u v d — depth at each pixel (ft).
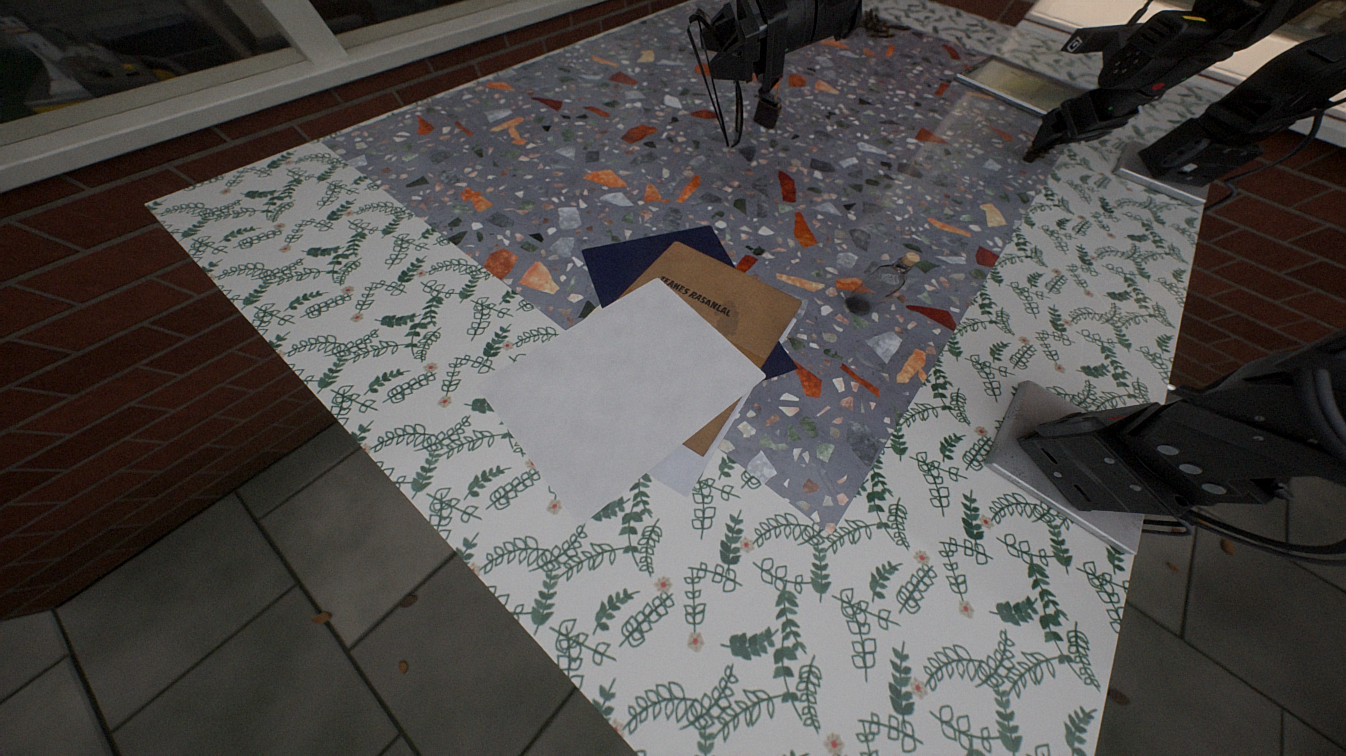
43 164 1.581
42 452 2.266
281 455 3.645
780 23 1.071
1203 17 1.254
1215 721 3.098
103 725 2.711
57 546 2.694
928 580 0.968
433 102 1.895
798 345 1.302
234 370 2.771
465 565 3.310
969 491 1.089
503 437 1.083
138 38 5.119
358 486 3.576
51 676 2.799
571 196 1.609
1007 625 0.930
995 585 0.972
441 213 1.511
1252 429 0.697
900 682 0.861
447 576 3.262
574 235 1.496
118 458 2.597
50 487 2.418
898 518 1.039
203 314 2.393
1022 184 1.860
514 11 2.516
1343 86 1.440
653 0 3.258
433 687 2.903
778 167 1.804
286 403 3.290
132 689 2.796
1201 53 1.315
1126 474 0.901
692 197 1.656
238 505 3.432
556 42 2.880
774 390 1.209
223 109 1.845
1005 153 1.990
